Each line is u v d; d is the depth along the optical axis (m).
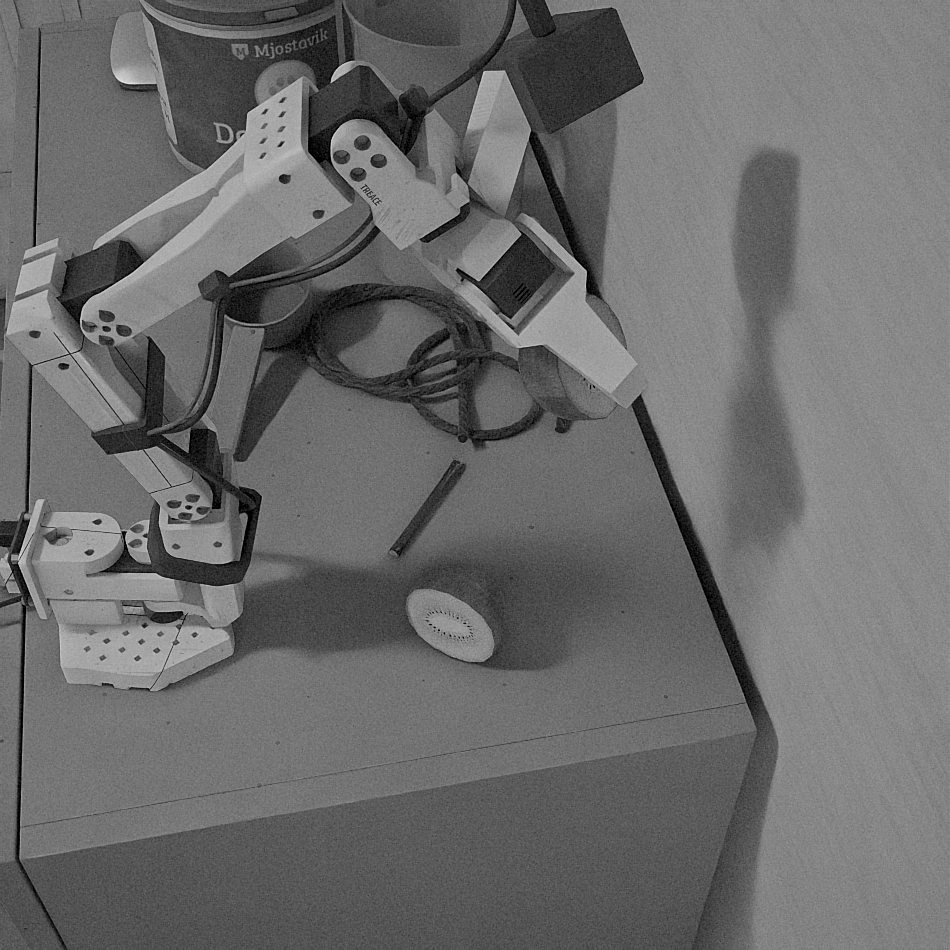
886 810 0.598
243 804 0.685
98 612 0.732
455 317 0.932
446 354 0.884
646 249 0.842
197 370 0.896
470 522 0.810
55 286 0.567
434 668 0.740
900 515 0.542
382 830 0.715
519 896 0.809
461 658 0.741
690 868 0.827
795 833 0.723
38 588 0.708
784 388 0.646
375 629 0.757
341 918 0.783
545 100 0.532
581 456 0.846
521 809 0.728
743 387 0.703
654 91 0.780
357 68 0.524
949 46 0.454
